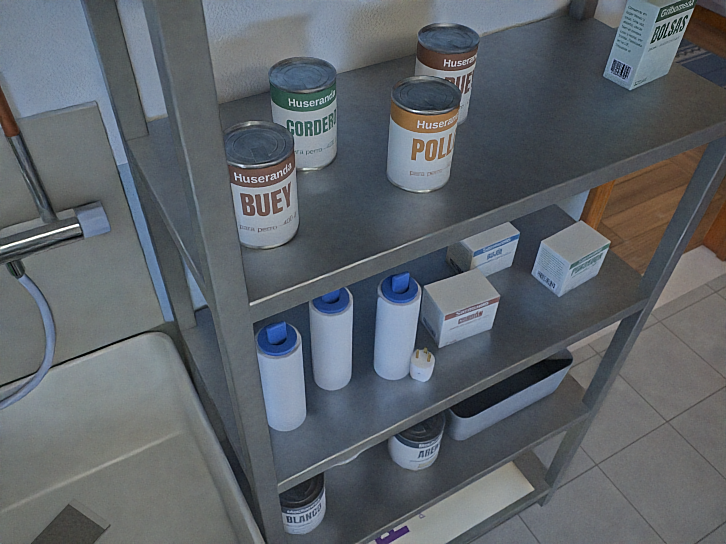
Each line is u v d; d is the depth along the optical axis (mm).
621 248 2536
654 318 2281
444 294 1027
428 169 714
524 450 1360
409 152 701
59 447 1127
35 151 778
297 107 699
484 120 850
